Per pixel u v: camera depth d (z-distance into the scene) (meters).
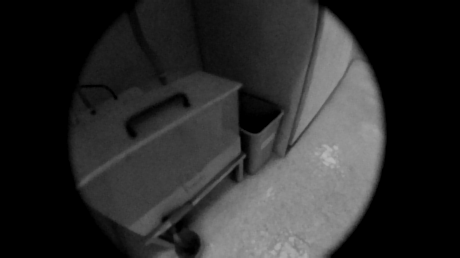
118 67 0.541
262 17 0.440
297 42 0.411
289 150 0.791
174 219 0.344
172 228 0.349
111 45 0.482
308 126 0.917
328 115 0.980
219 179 0.489
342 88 1.255
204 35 0.682
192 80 0.402
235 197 0.629
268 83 0.576
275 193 0.624
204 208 0.605
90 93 0.503
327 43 0.425
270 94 0.598
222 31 0.592
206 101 0.308
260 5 0.419
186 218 0.578
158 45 0.615
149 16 0.527
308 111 0.631
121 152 0.218
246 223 0.546
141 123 0.271
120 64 0.541
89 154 0.220
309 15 0.341
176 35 0.650
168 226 0.336
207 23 0.623
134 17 0.365
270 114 0.630
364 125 0.870
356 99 1.106
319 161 0.717
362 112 0.973
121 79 0.571
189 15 0.642
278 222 0.535
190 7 0.625
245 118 0.768
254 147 0.537
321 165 0.698
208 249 0.488
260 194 0.628
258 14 0.443
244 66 0.617
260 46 0.510
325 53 0.453
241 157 0.543
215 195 0.644
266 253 0.461
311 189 0.615
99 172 0.197
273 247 0.473
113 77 0.544
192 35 0.706
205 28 0.650
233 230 0.531
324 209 0.544
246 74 0.633
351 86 1.278
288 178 0.669
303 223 0.519
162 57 0.655
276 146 0.746
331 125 0.903
